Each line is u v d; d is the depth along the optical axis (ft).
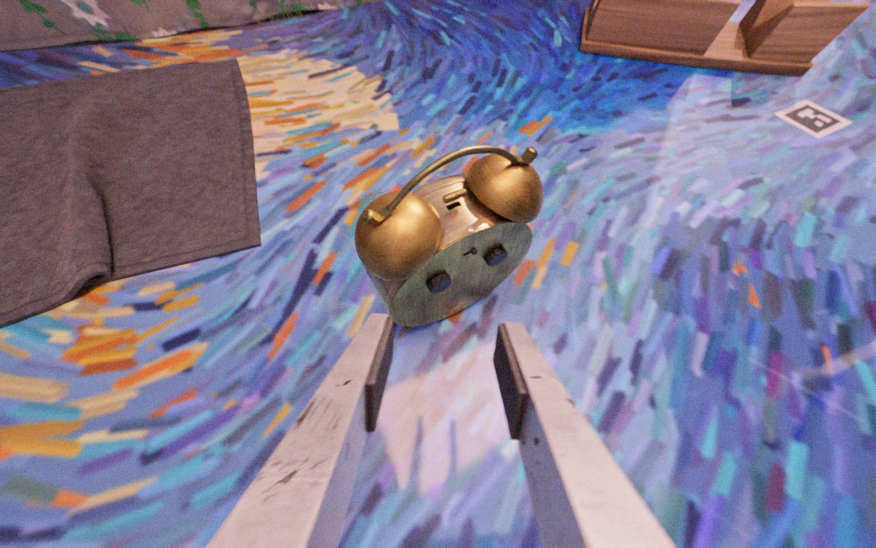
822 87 1.488
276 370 0.842
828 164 1.258
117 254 0.983
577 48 1.643
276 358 0.857
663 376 0.859
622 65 1.576
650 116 1.391
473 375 0.847
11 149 1.170
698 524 0.711
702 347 0.900
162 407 0.795
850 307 0.972
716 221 1.119
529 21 1.765
